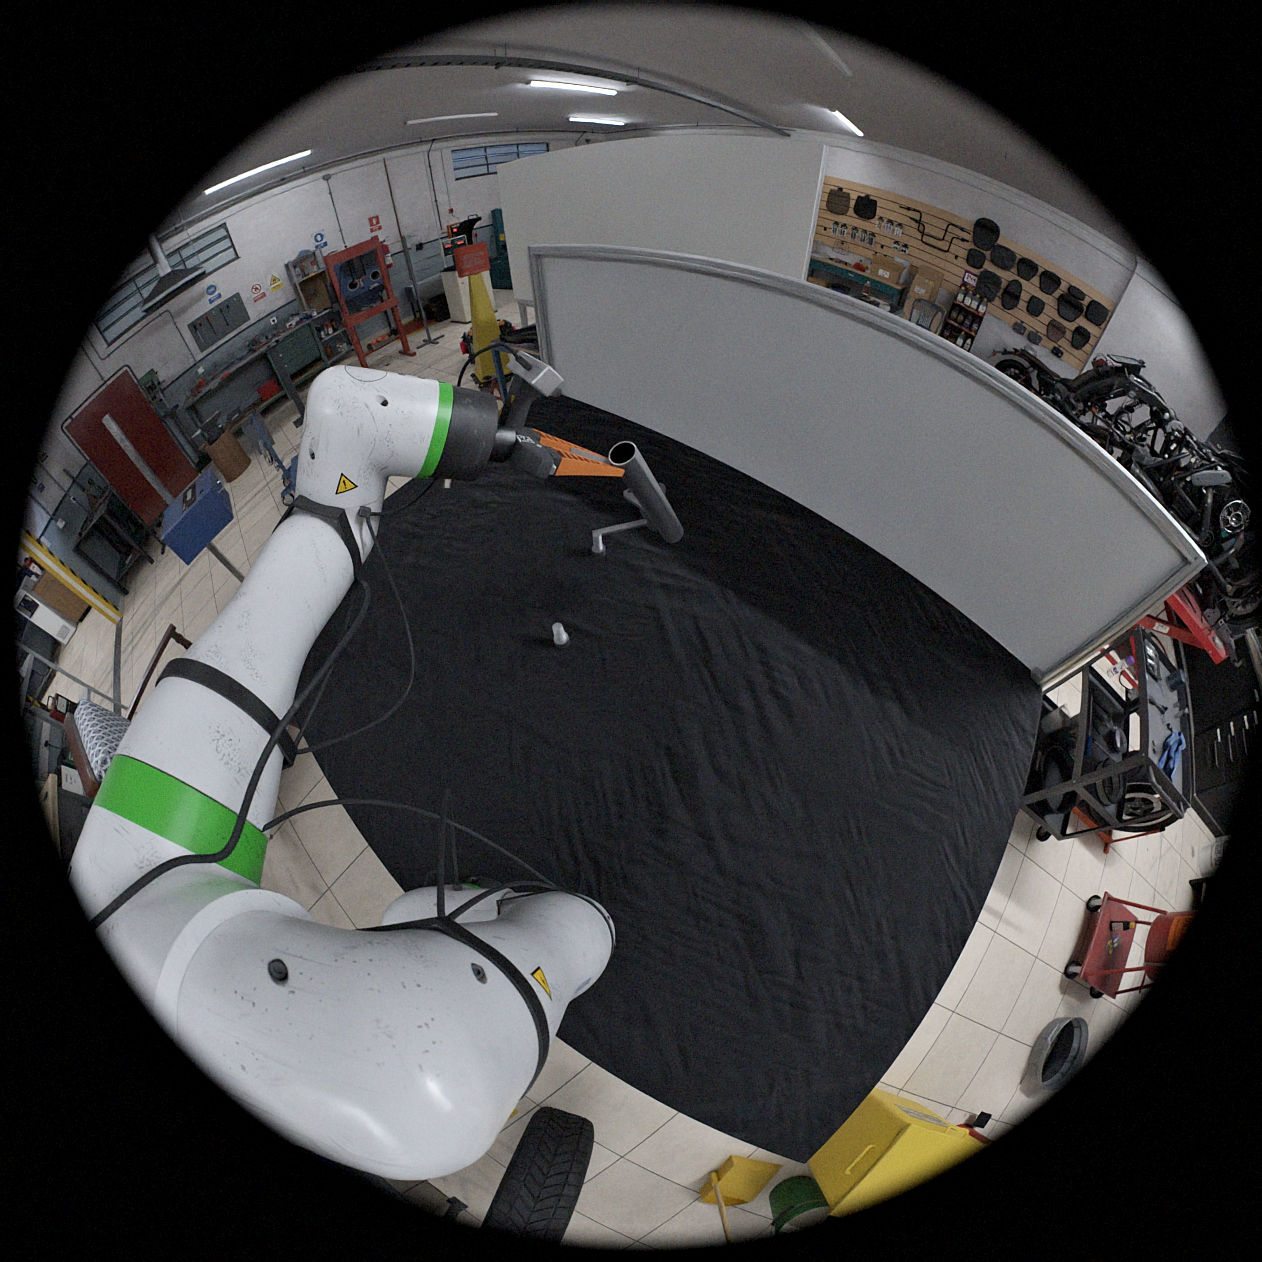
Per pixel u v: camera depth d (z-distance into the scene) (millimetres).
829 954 521
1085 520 489
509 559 958
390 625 865
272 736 135
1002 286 2825
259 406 3271
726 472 1124
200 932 64
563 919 301
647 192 1094
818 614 882
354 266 2470
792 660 825
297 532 277
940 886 560
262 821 162
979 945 1001
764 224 981
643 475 555
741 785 698
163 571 2126
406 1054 58
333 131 1204
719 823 663
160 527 2458
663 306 858
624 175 1063
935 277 3327
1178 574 330
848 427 804
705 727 756
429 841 629
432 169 2959
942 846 603
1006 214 2020
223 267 1909
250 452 2986
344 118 1067
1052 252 1942
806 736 742
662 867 625
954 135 1207
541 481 1103
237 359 2828
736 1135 323
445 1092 54
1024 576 684
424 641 844
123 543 2217
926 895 555
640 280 827
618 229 1324
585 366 1191
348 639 206
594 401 1296
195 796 118
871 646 840
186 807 110
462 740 735
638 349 1018
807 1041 429
